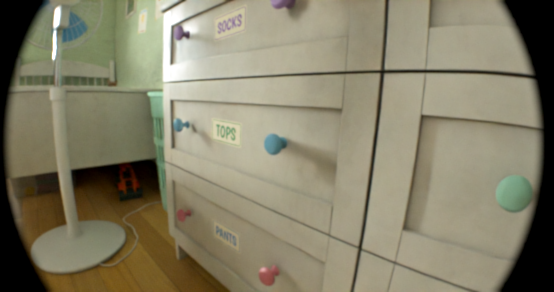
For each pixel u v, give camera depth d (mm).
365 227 299
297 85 349
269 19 382
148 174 1606
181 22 574
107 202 1127
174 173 656
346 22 296
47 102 794
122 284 619
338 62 302
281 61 364
